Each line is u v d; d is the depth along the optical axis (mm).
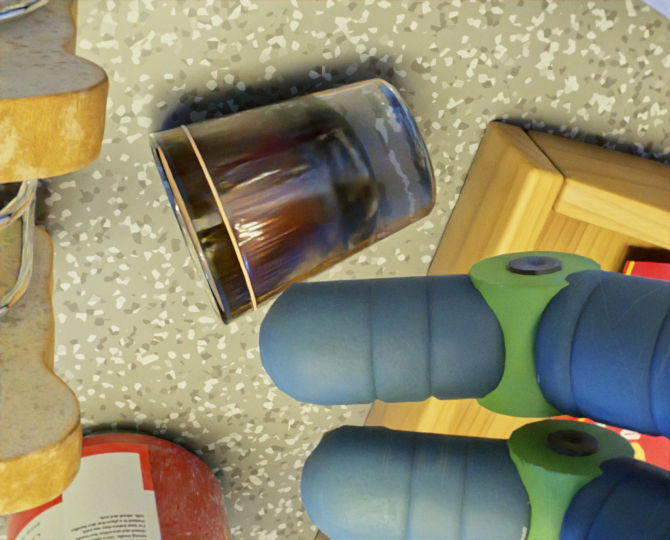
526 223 271
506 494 106
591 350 100
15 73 155
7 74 155
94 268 286
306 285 114
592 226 306
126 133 267
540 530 106
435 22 270
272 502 350
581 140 300
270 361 112
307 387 111
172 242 287
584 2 276
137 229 283
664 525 96
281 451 338
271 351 112
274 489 347
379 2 263
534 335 107
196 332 305
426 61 275
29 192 217
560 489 104
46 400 196
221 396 320
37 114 145
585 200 269
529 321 106
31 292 234
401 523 108
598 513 101
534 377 108
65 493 291
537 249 306
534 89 287
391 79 276
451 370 109
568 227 304
